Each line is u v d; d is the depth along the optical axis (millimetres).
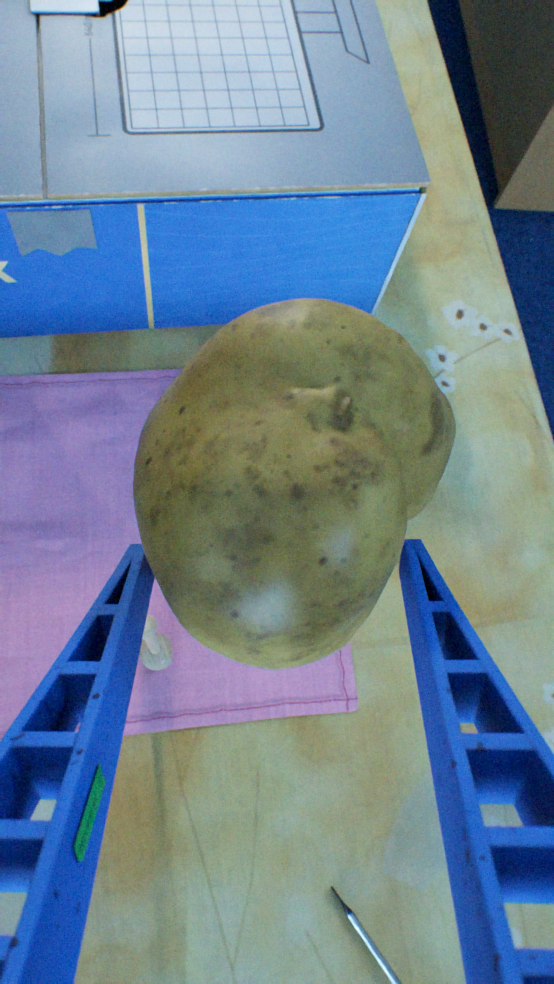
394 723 413
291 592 106
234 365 116
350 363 114
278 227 418
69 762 98
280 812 388
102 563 431
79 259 419
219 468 106
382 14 664
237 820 384
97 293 453
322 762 401
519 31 1511
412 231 563
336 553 104
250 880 374
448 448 139
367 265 467
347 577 107
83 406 471
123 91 403
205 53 423
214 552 107
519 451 492
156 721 399
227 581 108
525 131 1481
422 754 408
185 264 438
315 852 382
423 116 614
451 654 123
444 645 126
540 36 1419
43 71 403
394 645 431
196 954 358
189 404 117
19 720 105
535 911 383
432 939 372
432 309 535
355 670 423
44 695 109
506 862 88
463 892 90
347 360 114
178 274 446
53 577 424
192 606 115
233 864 376
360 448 107
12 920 356
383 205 413
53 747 101
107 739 110
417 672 123
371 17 453
